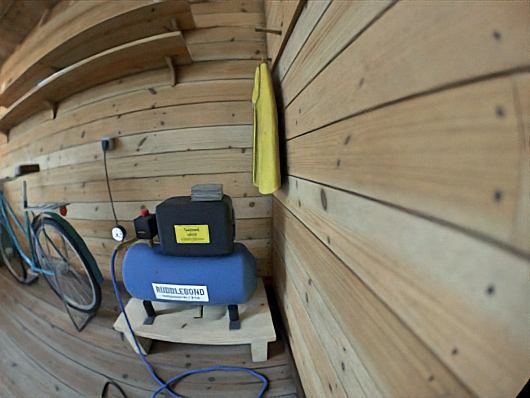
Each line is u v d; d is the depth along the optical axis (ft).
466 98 0.221
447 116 0.300
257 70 2.079
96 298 1.955
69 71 1.624
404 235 0.503
